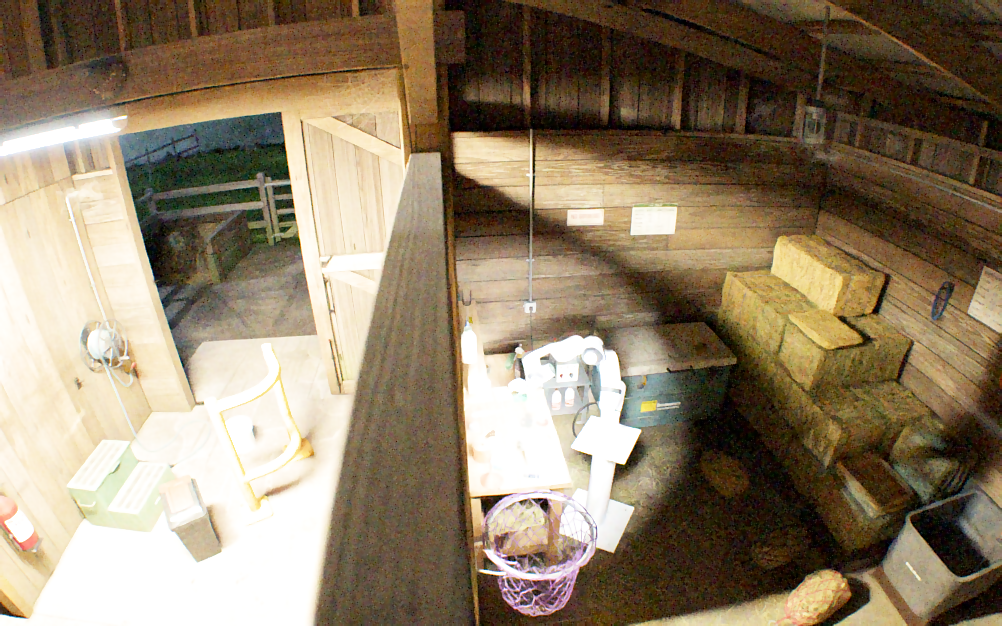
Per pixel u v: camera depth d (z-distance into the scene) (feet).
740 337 13.756
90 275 12.022
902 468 9.579
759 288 13.287
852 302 11.453
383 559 0.878
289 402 15.614
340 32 3.970
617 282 14.480
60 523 9.784
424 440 1.181
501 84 12.048
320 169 12.770
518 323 14.753
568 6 10.860
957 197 8.993
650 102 12.574
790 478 11.489
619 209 13.477
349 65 4.110
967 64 4.763
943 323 9.698
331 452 13.592
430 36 3.527
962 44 4.641
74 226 11.337
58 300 10.744
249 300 22.449
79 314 11.591
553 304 14.587
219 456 13.257
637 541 10.762
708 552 10.305
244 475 10.917
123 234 12.183
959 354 9.243
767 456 12.283
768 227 14.178
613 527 11.114
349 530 0.938
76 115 4.064
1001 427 8.048
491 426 10.340
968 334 8.978
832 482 9.843
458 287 12.940
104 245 12.238
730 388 14.466
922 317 10.349
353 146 12.605
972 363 8.875
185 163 58.361
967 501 8.421
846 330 10.599
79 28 9.888
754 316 12.992
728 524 10.956
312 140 12.400
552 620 9.106
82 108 3.891
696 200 13.567
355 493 1.027
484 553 9.855
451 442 1.174
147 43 10.414
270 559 10.298
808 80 12.072
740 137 12.826
